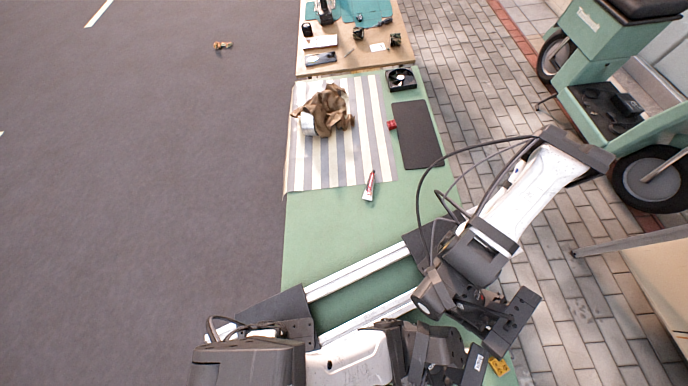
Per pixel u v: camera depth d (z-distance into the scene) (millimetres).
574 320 1146
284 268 678
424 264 594
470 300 400
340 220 731
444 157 415
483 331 391
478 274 327
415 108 914
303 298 593
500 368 512
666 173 1161
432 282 362
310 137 900
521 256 1302
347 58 1109
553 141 314
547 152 324
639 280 1000
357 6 1318
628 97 1378
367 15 1264
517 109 1791
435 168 785
